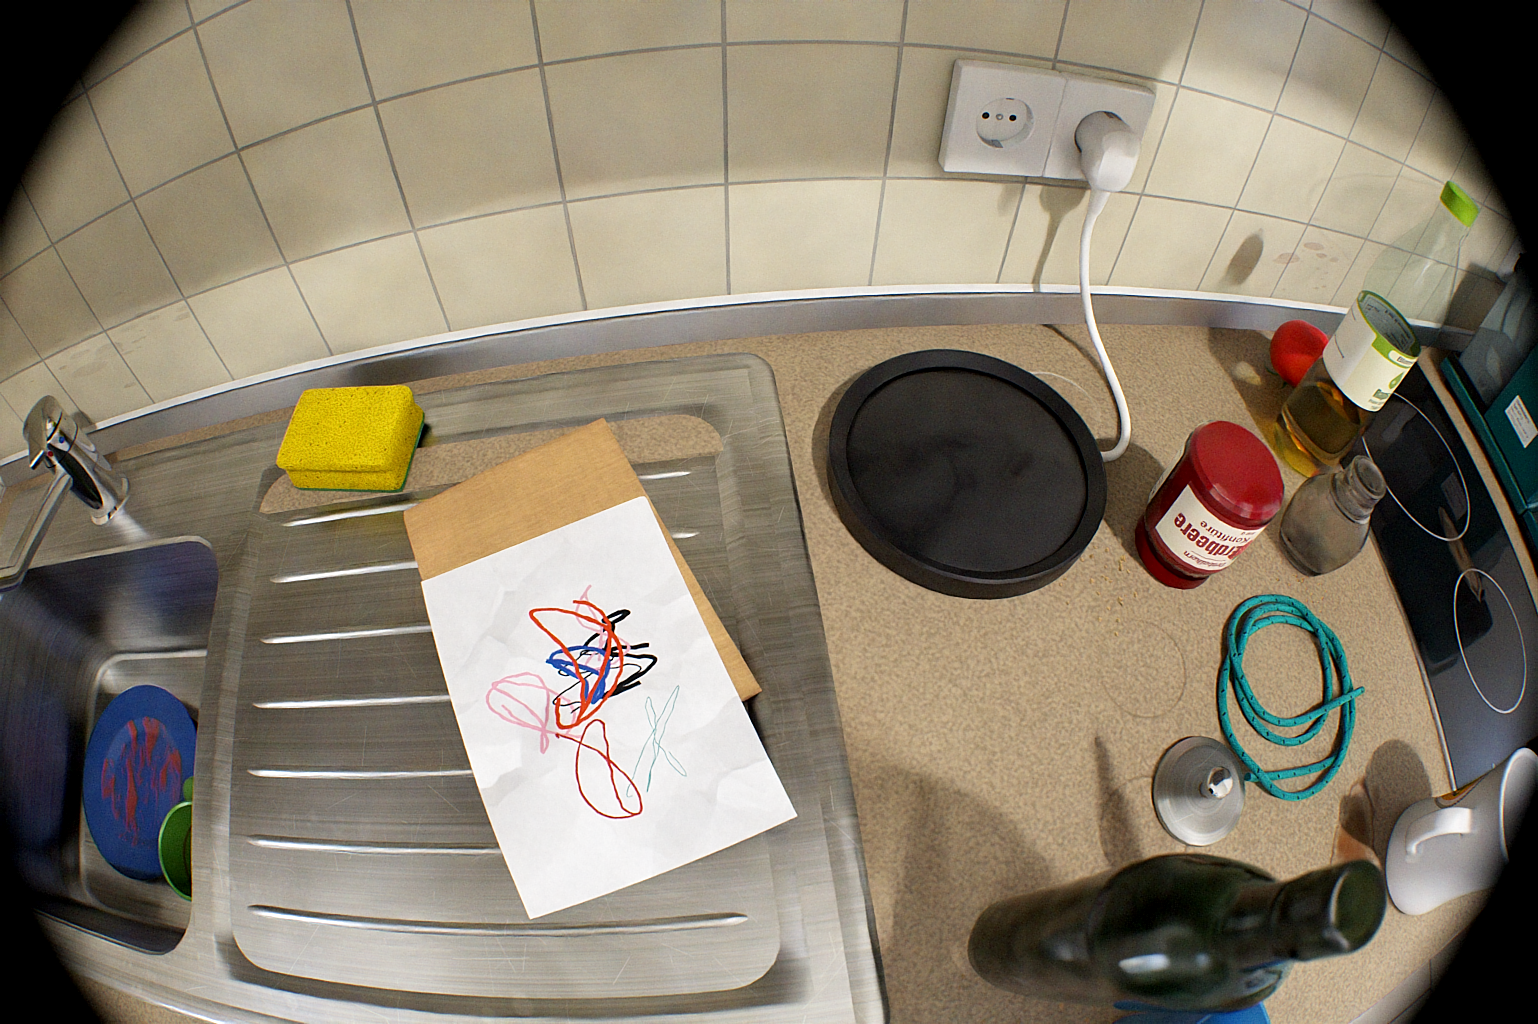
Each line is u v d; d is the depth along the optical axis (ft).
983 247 1.618
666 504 1.518
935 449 1.515
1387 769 1.155
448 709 1.285
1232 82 1.167
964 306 1.753
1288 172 1.377
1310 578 1.417
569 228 1.442
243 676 1.292
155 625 1.728
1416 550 1.439
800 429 1.603
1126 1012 0.971
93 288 1.165
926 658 1.337
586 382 1.659
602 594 1.390
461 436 1.586
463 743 1.252
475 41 1.025
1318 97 1.151
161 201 1.068
